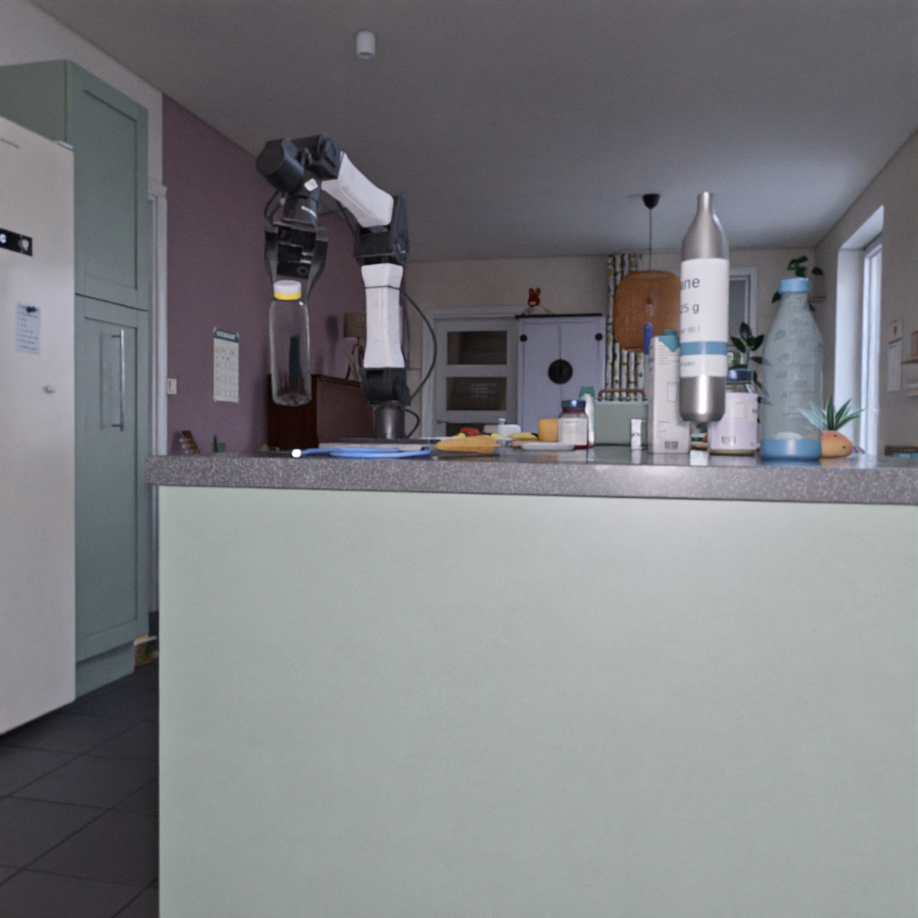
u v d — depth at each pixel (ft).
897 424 16.897
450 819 3.538
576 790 3.418
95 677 10.182
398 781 3.585
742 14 11.658
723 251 3.613
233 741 3.752
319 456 3.922
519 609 3.451
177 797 3.821
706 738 3.299
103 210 9.893
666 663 3.326
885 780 3.159
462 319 28.617
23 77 9.388
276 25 12.107
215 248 16.387
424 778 3.559
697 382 3.624
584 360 26.056
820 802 3.212
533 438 8.306
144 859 6.161
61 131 9.298
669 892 3.346
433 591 3.530
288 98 14.754
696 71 13.497
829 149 17.095
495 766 3.490
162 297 14.574
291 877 3.706
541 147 17.146
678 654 3.315
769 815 3.254
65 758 8.038
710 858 3.307
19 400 8.423
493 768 3.492
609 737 3.383
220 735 3.766
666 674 3.327
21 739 8.519
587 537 3.382
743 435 4.916
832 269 23.435
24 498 8.512
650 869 3.360
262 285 18.361
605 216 22.513
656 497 3.305
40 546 8.745
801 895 3.235
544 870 3.455
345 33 12.329
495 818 3.495
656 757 3.344
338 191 4.951
